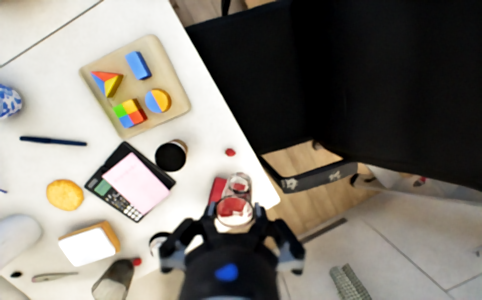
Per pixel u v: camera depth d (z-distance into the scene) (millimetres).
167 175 564
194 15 1095
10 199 550
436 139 425
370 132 546
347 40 511
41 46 457
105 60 466
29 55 460
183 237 218
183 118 530
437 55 381
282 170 1400
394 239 1125
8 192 544
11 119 494
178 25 470
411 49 414
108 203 569
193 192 593
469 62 345
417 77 422
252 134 802
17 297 649
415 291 893
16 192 546
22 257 603
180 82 505
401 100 466
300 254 191
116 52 460
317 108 711
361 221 1327
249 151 572
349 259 1156
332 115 640
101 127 518
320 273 1172
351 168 662
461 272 870
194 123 536
